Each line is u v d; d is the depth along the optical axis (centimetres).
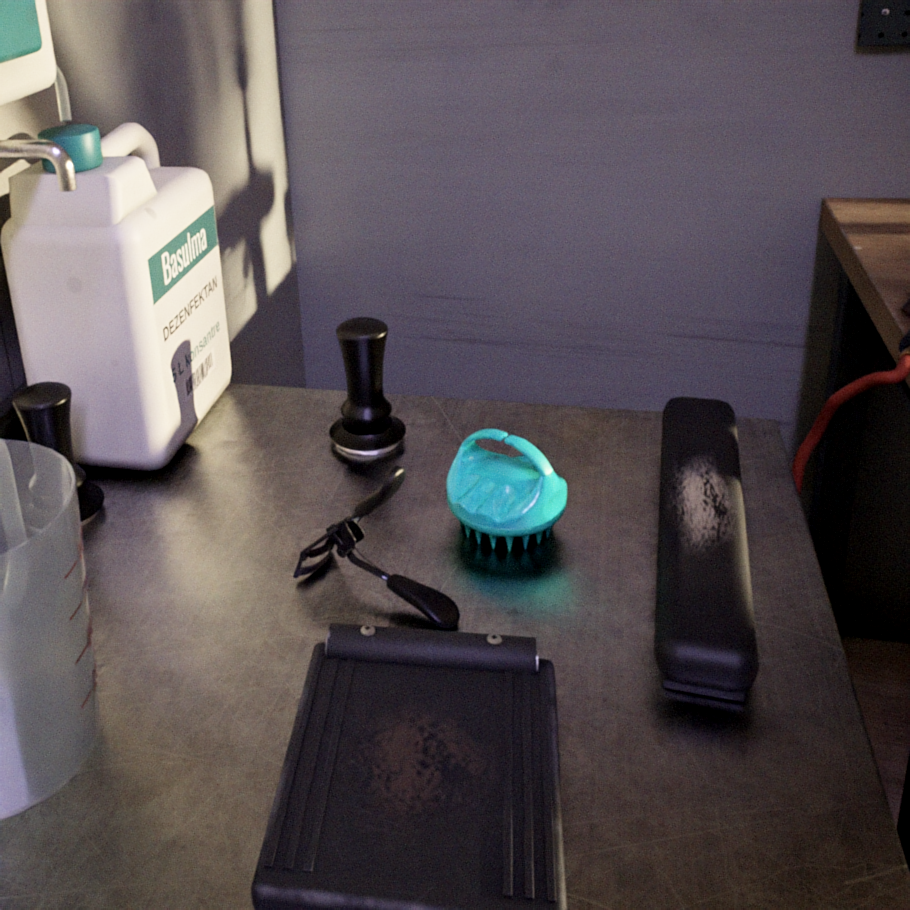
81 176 72.6
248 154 140.3
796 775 50.2
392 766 50.1
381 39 147.1
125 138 81.0
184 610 64.8
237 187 136.6
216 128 128.6
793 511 70.0
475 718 52.7
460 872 44.7
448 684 55.1
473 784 49.0
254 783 51.9
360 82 150.3
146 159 85.8
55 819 50.8
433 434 83.0
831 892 44.6
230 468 80.3
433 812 47.7
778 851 46.5
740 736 52.6
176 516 74.7
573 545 68.2
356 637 57.5
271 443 83.5
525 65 143.0
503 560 67.2
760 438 79.0
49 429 71.9
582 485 74.7
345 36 148.4
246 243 140.8
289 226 159.7
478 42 143.6
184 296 81.1
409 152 152.1
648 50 138.0
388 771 50.0
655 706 54.8
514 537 69.4
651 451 78.3
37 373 78.6
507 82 144.5
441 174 152.0
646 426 81.8
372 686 55.3
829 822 47.7
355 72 149.9
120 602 66.0
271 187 150.4
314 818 47.7
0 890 47.4
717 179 141.7
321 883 44.7
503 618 62.0
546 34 140.7
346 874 45.0
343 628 58.1
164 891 46.7
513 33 141.9
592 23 138.6
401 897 43.9
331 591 65.5
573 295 153.4
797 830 47.4
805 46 132.7
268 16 146.3
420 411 86.8
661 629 55.9
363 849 46.1
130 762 53.8
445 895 43.8
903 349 91.7
